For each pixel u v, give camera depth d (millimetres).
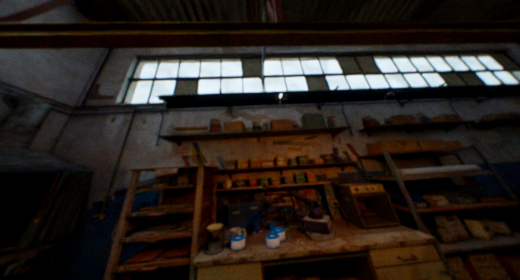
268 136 2098
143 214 1186
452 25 848
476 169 1517
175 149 1967
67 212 1438
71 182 1512
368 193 1349
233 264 927
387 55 3109
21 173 1324
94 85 2384
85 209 1585
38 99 1692
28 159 1367
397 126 2028
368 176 1902
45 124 1867
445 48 3124
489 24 858
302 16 2877
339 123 2232
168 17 2712
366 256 991
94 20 2467
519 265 1234
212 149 1987
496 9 3014
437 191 1724
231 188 1599
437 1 2527
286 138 2094
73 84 2201
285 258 963
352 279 1085
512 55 3182
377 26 824
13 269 1136
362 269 1048
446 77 2895
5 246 1366
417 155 2051
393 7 2848
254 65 2857
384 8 2853
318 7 2748
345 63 2970
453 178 1919
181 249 1228
